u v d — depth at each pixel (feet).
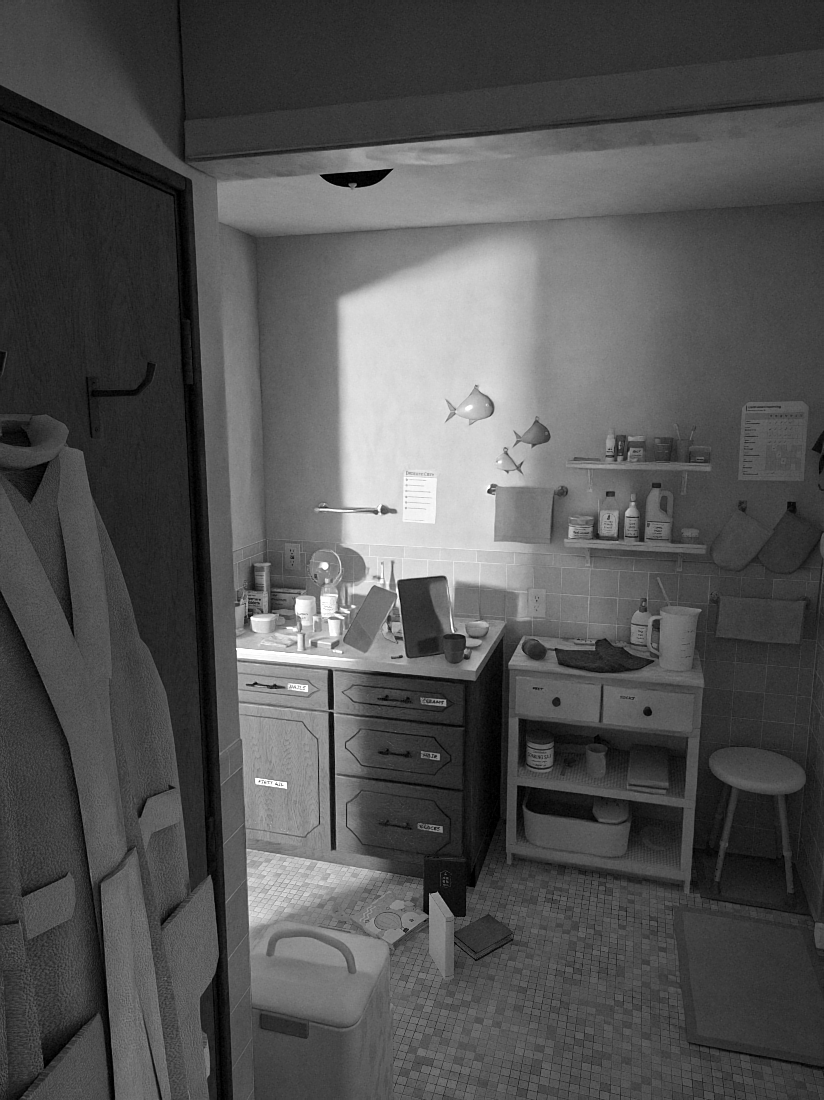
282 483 11.153
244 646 9.511
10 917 2.247
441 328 10.167
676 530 9.790
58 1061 2.330
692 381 9.452
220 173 3.959
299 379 10.819
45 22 2.931
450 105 3.385
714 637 9.583
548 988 7.875
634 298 9.473
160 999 2.805
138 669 2.897
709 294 9.244
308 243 10.462
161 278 3.651
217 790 4.296
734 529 9.508
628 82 3.185
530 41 3.312
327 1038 5.095
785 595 9.556
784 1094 6.710
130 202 3.414
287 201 8.742
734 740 10.014
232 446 10.299
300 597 10.462
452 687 8.808
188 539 3.972
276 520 11.277
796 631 9.342
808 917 8.977
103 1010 2.599
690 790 9.105
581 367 9.773
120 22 3.329
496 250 9.817
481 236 9.839
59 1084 2.323
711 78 3.104
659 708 8.977
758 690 9.830
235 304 10.201
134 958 2.694
